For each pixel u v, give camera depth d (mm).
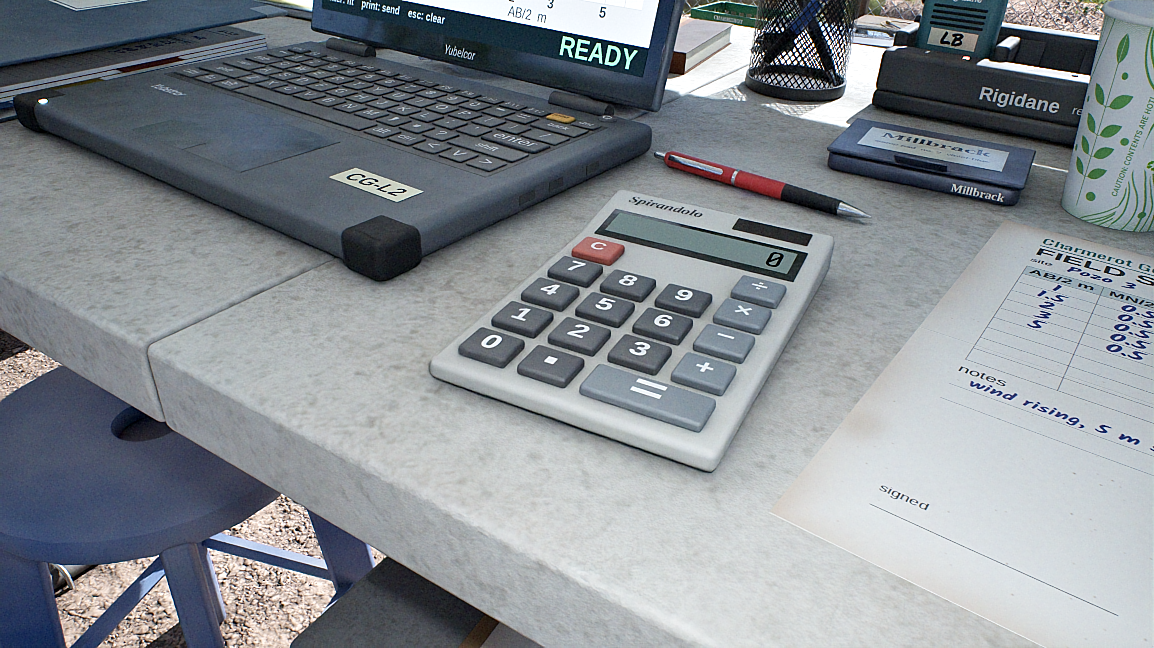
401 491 263
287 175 423
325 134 480
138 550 636
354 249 368
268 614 1111
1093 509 261
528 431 285
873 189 497
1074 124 570
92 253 387
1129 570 239
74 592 1130
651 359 298
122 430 758
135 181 463
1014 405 308
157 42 673
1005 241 436
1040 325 360
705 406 276
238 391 300
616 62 526
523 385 290
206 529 657
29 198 438
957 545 246
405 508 266
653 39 510
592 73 537
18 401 758
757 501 260
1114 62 427
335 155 451
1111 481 273
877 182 507
